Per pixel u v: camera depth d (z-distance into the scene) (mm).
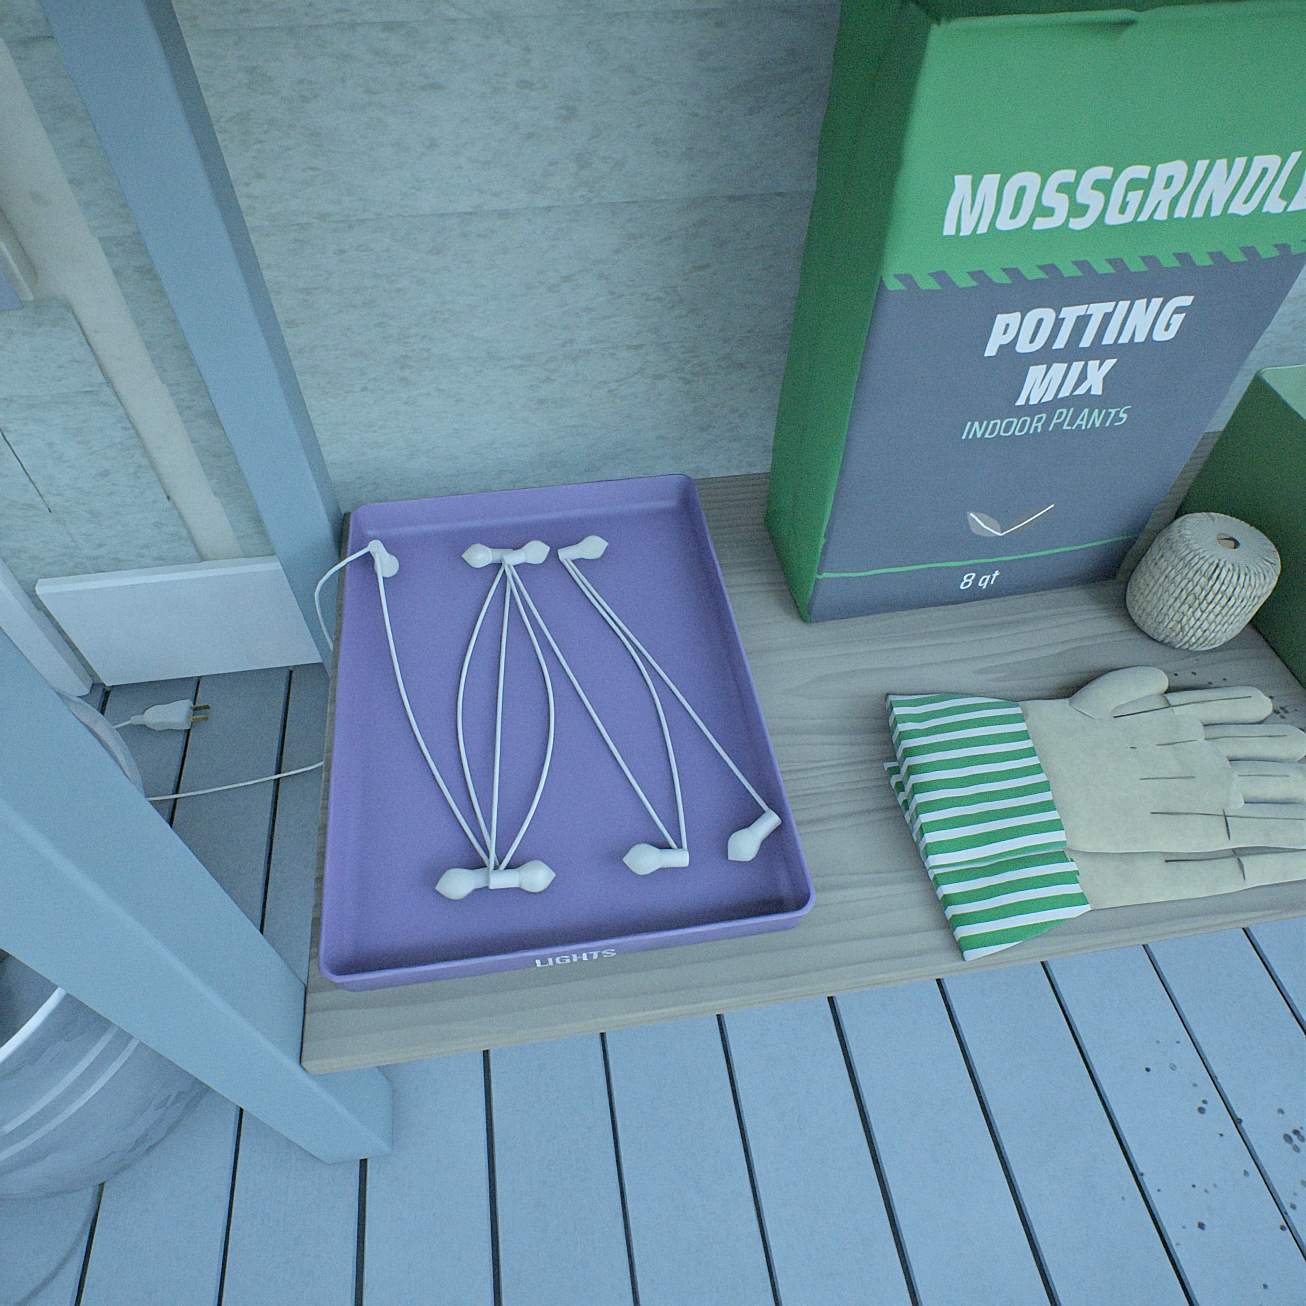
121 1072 506
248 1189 584
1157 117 380
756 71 531
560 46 507
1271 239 434
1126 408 503
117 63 406
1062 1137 607
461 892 470
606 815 514
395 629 602
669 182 571
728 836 506
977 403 480
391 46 495
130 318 592
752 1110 617
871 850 504
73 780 262
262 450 578
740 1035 649
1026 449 513
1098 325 454
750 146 562
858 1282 554
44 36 468
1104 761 511
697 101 539
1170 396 504
